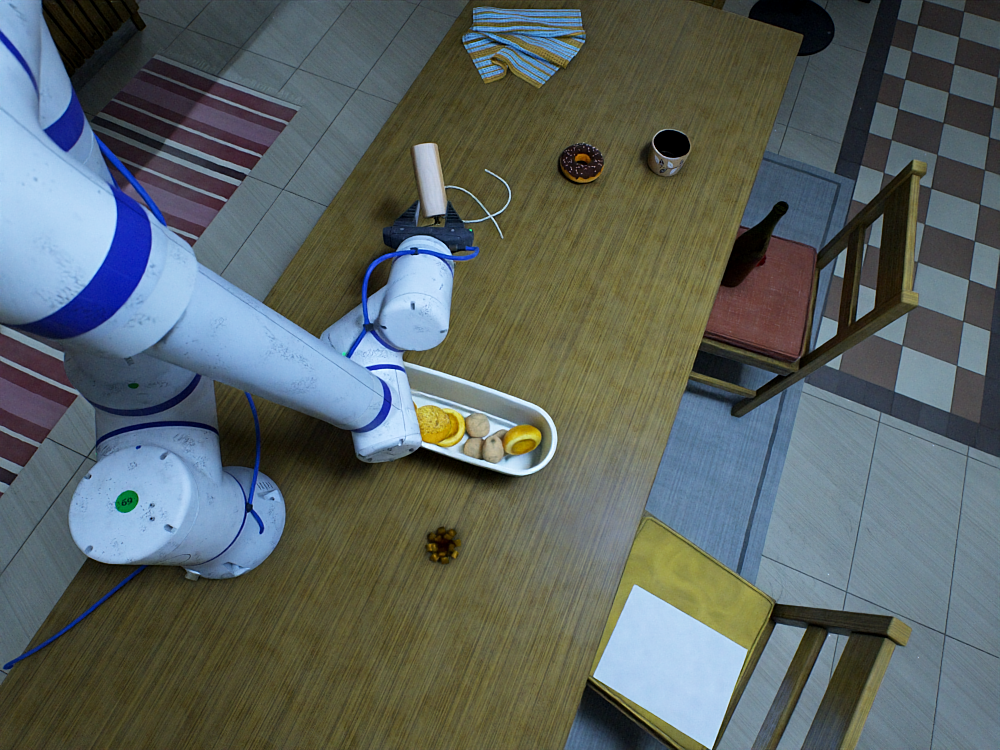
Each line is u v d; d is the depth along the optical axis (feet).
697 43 4.590
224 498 2.561
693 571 3.906
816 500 5.705
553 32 4.524
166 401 2.325
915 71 8.007
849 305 4.199
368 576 3.021
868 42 8.215
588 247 3.832
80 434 5.804
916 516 5.666
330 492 3.182
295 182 7.061
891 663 5.162
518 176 4.045
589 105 4.314
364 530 3.109
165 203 6.879
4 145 0.860
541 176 4.050
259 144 7.250
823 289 6.613
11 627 5.125
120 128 7.302
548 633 2.935
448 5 8.319
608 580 3.038
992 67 8.069
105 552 2.163
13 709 2.760
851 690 2.784
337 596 2.981
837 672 2.962
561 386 3.450
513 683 2.846
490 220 3.898
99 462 2.293
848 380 6.204
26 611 5.176
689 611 3.803
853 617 3.088
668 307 3.671
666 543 3.978
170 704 2.781
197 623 2.919
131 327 1.147
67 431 5.813
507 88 4.362
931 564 5.496
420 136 4.165
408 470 3.238
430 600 2.983
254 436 3.294
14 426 5.804
